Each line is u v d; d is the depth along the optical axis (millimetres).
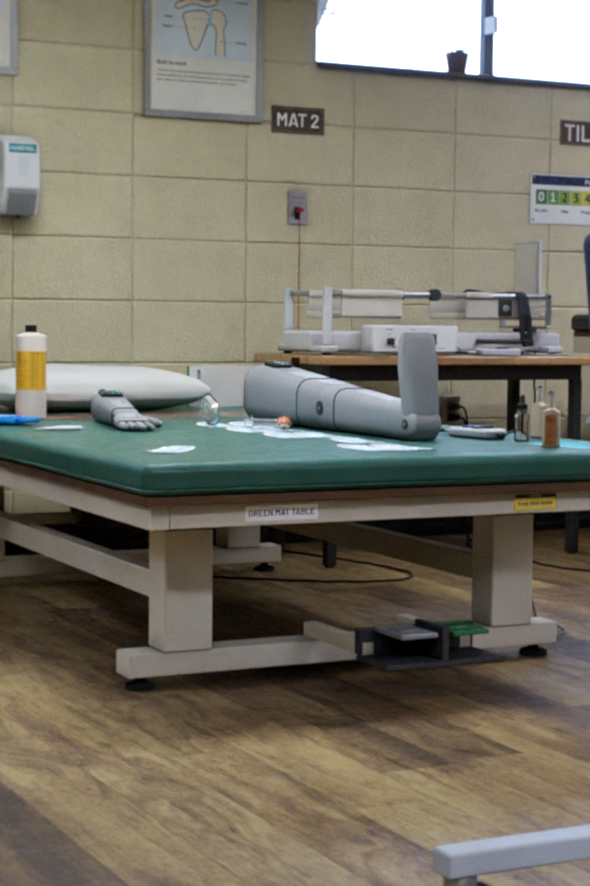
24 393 4707
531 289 6050
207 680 3824
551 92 6512
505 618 4074
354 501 3610
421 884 2463
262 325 6063
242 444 3897
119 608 4748
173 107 5855
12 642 4240
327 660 3885
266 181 6032
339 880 2477
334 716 3493
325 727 3399
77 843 2636
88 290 5779
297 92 6060
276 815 2796
